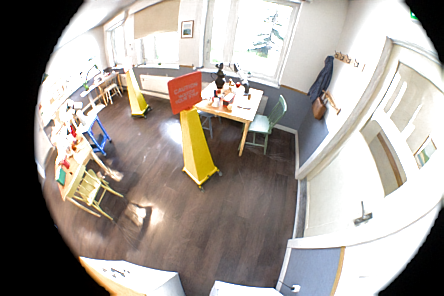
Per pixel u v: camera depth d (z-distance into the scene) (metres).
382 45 0.389
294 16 1.203
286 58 1.610
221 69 1.587
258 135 2.283
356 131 0.856
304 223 1.136
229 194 1.476
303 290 0.375
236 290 0.528
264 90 2.054
